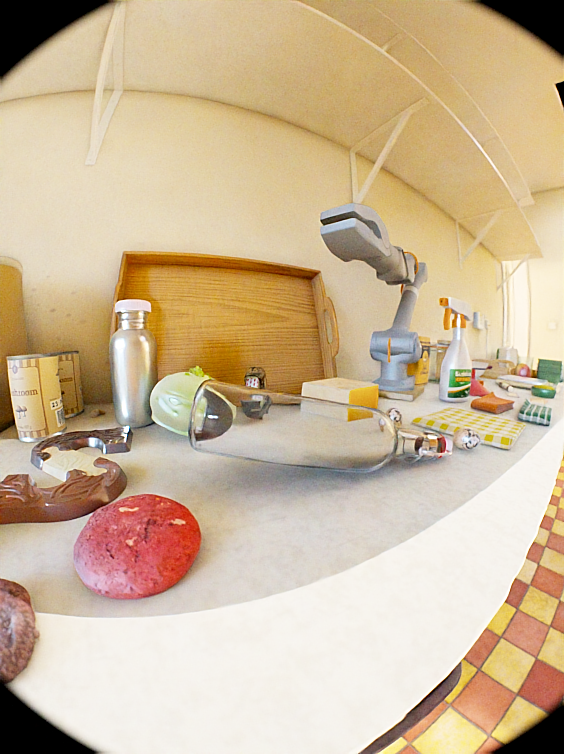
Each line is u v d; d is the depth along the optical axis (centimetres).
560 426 27.5
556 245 150.3
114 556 8.1
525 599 47.1
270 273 55.6
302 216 58.0
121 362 27.8
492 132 60.2
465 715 18.1
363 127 50.4
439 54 54.8
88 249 36.2
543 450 20.9
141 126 33.9
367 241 32.7
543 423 28.7
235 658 5.7
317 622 7.6
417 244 82.2
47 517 10.3
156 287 43.0
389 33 28.9
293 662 5.7
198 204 45.4
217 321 48.3
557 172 107.7
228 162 46.2
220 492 17.8
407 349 51.9
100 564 7.5
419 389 54.9
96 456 20.7
